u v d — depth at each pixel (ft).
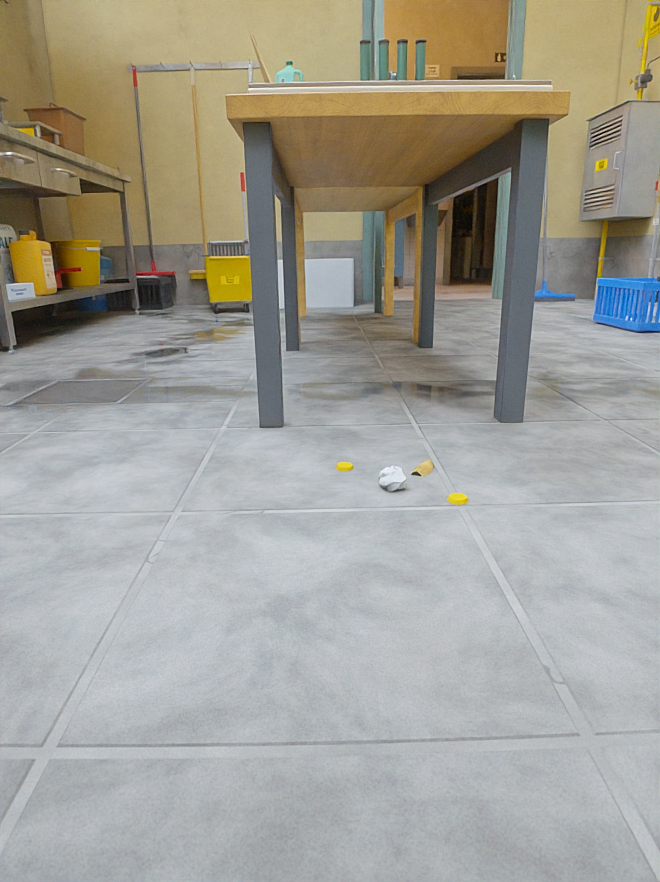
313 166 4.968
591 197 12.371
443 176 5.583
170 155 12.928
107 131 12.746
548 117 3.240
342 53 12.299
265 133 3.275
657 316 7.869
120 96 12.519
